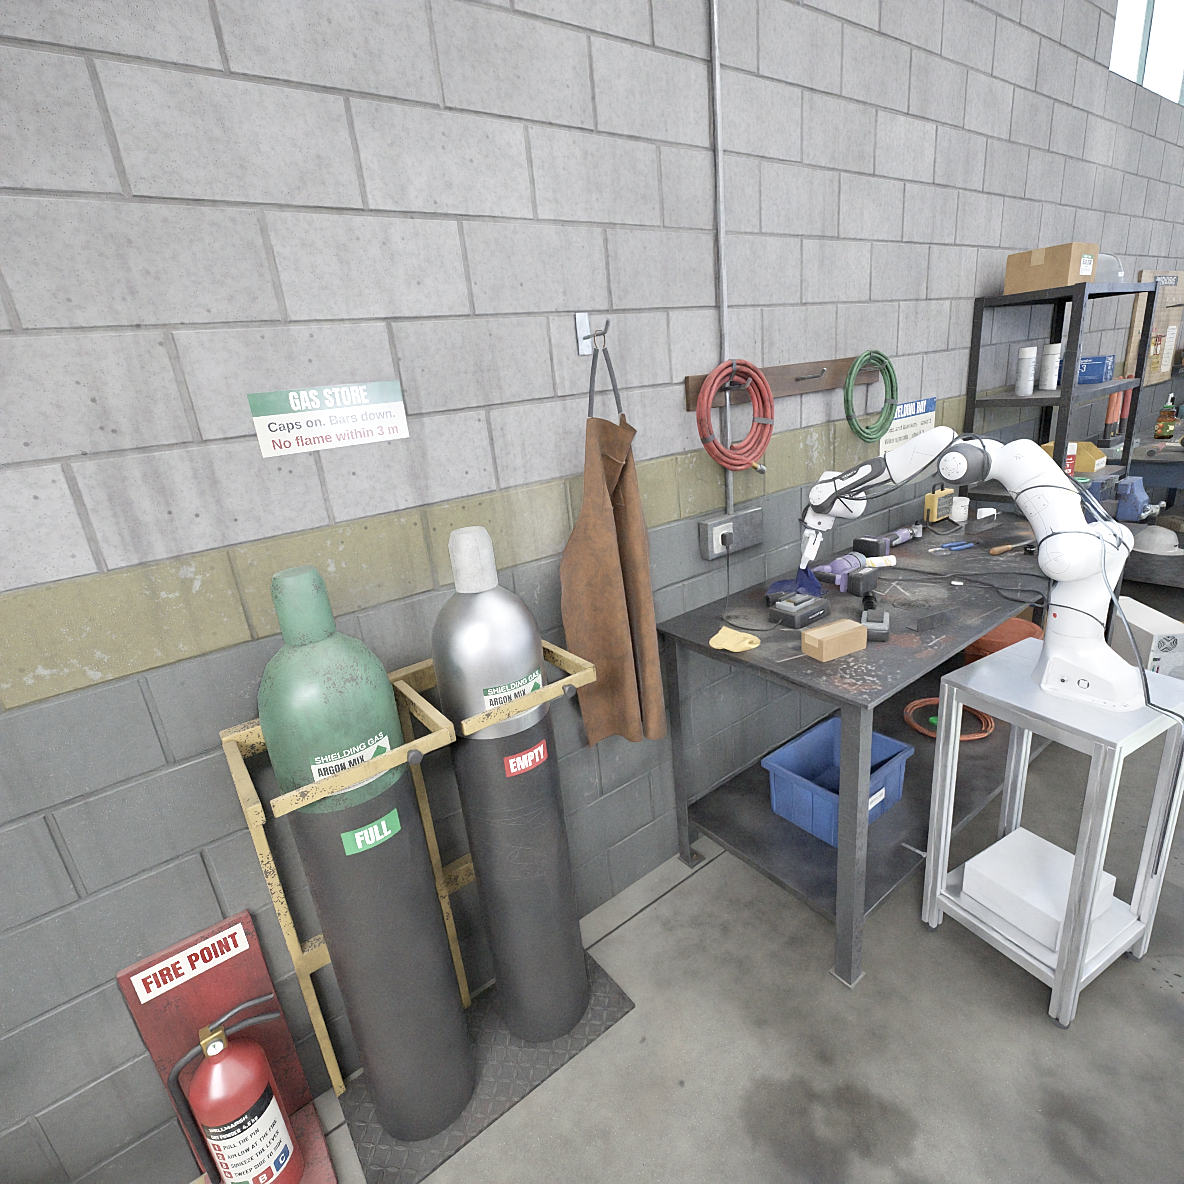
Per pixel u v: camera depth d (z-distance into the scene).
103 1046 1.282
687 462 1.924
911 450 1.696
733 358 1.953
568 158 1.502
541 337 1.550
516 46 1.378
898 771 2.067
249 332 1.190
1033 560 2.175
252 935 1.395
